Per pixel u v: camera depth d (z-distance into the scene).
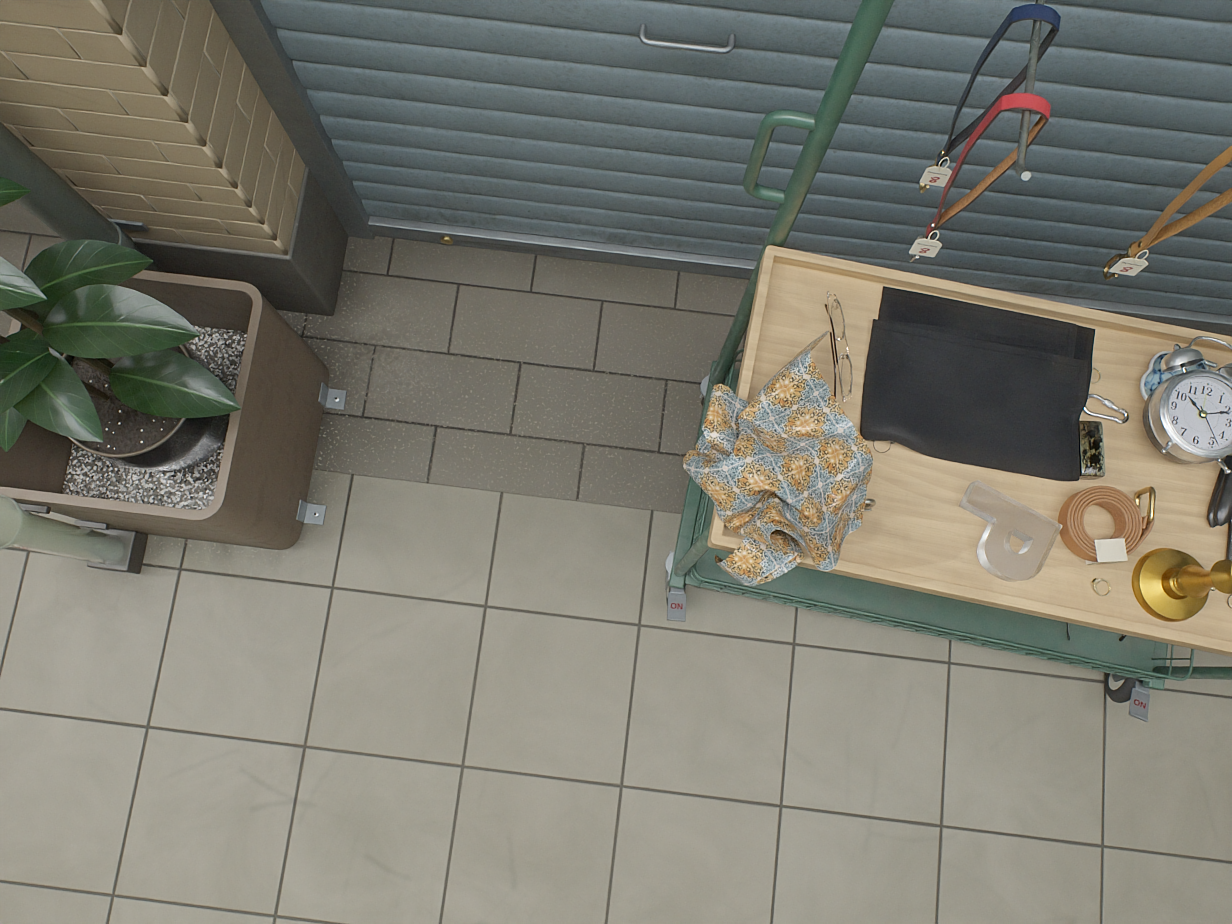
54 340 1.238
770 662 1.920
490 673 1.911
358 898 1.829
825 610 1.784
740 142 1.582
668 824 1.859
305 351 1.858
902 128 1.497
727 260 2.020
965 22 1.238
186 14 1.292
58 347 1.230
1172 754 1.892
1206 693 1.917
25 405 1.301
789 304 1.243
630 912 1.827
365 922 1.821
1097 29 1.222
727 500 1.123
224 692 1.900
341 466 1.991
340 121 1.668
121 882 1.831
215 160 1.427
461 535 1.965
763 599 1.787
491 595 1.942
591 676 1.912
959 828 1.863
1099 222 1.690
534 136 1.636
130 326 1.240
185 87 1.310
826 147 1.008
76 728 1.885
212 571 1.947
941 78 1.356
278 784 1.867
